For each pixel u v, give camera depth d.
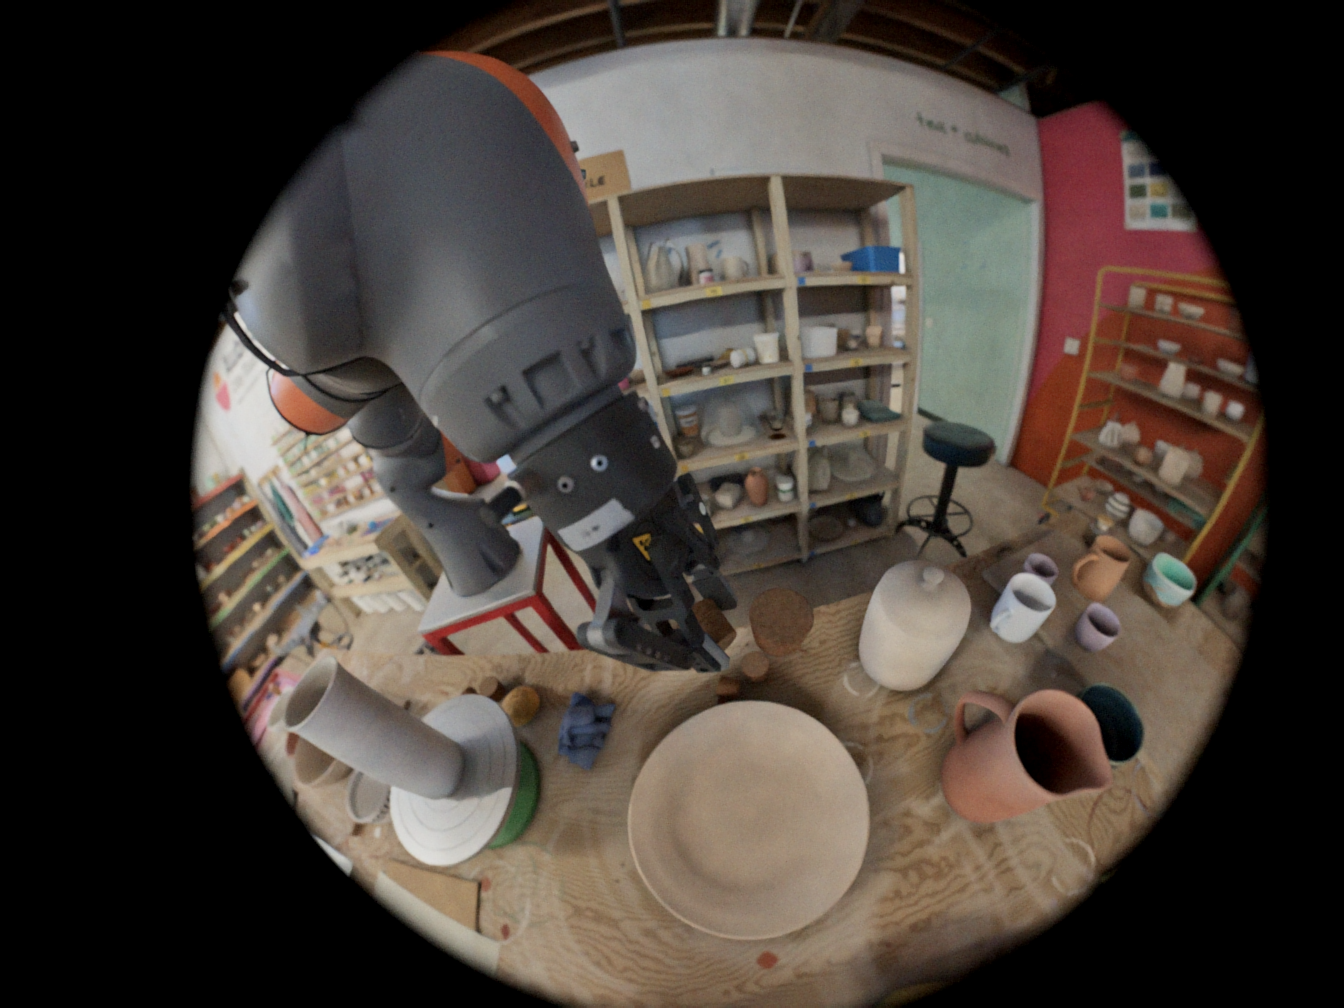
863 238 1.272
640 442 0.125
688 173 1.051
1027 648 0.351
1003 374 2.139
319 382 0.126
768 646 0.192
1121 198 0.584
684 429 1.623
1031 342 1.682
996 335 2.078
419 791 0.165
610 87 0.731
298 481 1.271
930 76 0.715
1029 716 0.202
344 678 0.142
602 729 0.370
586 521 0.117
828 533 1.857
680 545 0.178
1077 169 0.732
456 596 0.613
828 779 0.273
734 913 0.154
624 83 0.731
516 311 0.075
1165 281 0.578
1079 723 0.148
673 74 0.738
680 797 0.281
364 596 1.609
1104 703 0.207
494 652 1.465
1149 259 0.615
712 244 1.257
